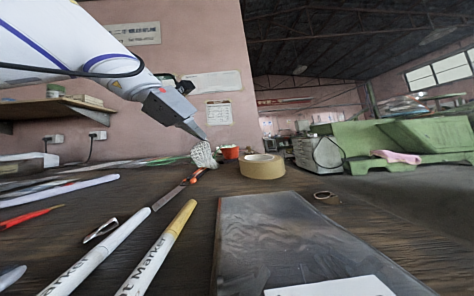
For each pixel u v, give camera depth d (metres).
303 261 0.053
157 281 0.061
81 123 0.745
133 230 0.100
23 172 0.414
